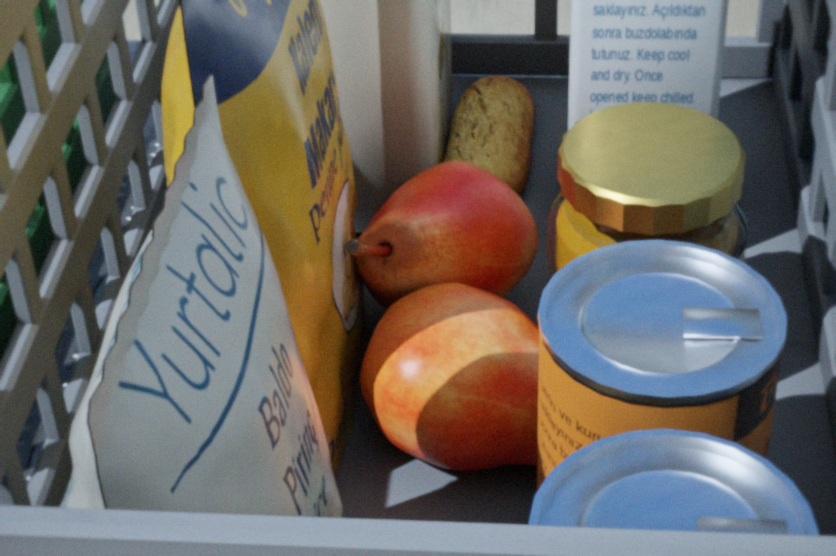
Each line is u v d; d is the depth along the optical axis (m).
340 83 0.665
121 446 0.354
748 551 0.319
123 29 0.660
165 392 0.375
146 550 0.331
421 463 0.607
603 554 0.321
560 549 0.322
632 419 0.478
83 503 0.374
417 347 0.570
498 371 0.569
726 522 0.433
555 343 0.490
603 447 0.455
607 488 0.446
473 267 0.620
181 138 0.488
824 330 0.632
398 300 0.603
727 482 0.447
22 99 0.679
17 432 0.540
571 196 0.576
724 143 0.581
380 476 0.602
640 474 0.450
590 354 0.491
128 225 0.698
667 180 0.564
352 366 0.613
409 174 0.691
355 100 0.670
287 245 0.526
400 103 0.669
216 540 0.328
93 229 0.622
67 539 0.331
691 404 0.473
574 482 0.449
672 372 0.484
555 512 0.440
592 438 0.491
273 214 0.514
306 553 0.328
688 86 0.637
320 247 0.546
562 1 1.300
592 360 0.489
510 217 0.632
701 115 0.597
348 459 0.610
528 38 0.811
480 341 0.572
